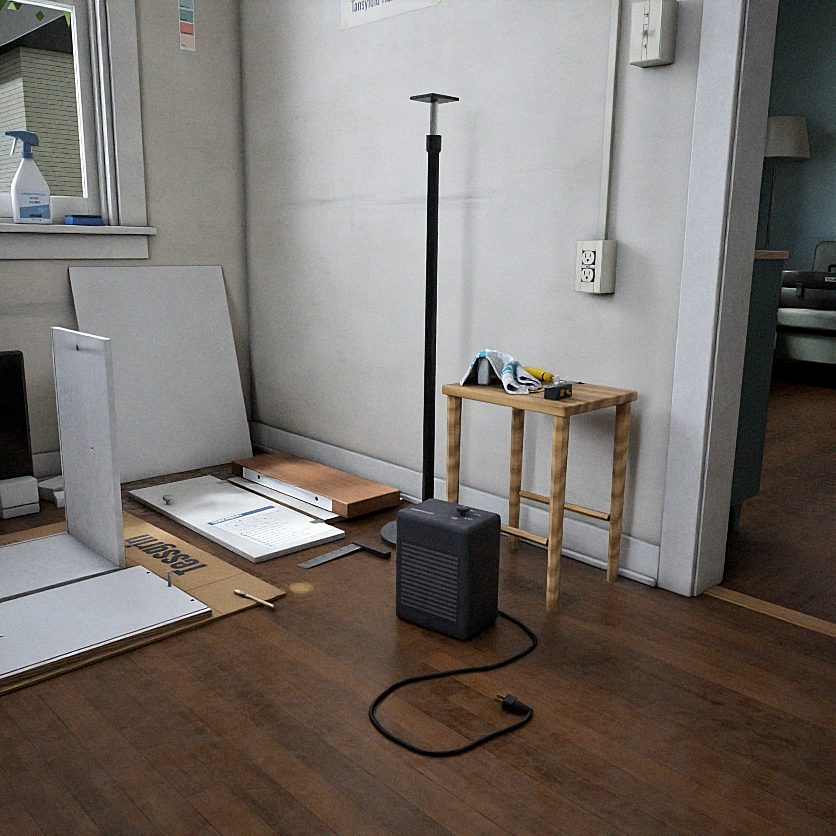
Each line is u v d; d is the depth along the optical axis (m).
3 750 1.267
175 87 2.740
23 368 2.317
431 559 1.642
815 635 1.683
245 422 2.963
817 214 5.328
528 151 2.032
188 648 1.591
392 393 2.529
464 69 2.147
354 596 1.834
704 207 1.703
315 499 2.402
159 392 2.758
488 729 1.341
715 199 1.684
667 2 1.676
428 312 2.079
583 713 1.391
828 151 5.229
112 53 2.568
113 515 1.899
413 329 2.422
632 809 1.157
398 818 1.132
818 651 1.617
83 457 1.987
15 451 2.336
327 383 2.766
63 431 2.062
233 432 2.927
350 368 2.664
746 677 1.515
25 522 2.274
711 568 1.892
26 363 2.560
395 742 1.303
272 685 1.464
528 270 2.082
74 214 2.646
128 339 2.704
